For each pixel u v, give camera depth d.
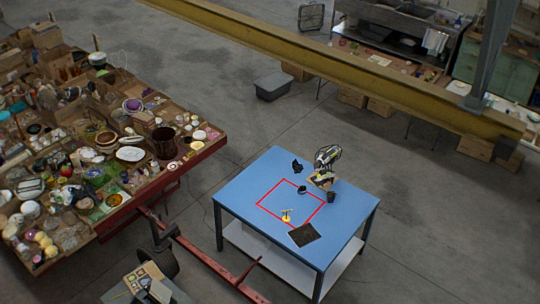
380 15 7.162
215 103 6.447
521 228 4.643
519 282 4.095
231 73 7.127
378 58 6.055
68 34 8.189
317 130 5.968
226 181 5.172
